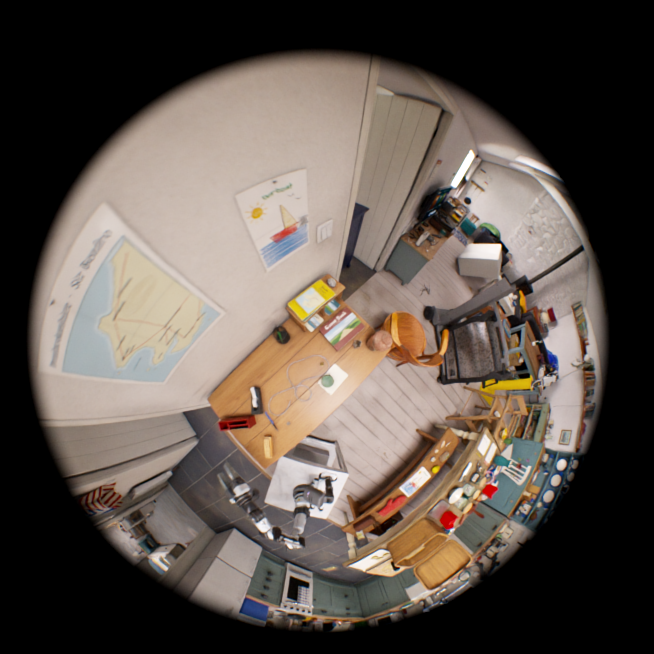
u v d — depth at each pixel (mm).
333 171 297
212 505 1057
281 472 788
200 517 941
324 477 476
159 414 470
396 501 800
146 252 150
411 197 809
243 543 766
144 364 287
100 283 89
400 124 290
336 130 164
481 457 628
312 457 1129
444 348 934
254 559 587
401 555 303
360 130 178
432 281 1886
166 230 159
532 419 879
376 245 1507
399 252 1474
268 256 440
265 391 811
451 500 515
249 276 452
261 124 95
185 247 220
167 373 400
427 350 1625
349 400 1495
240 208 245
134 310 191
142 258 149
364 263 1895
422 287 1848
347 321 891
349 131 174
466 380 1078
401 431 1399
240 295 486
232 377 825
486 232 1609
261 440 739
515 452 826
